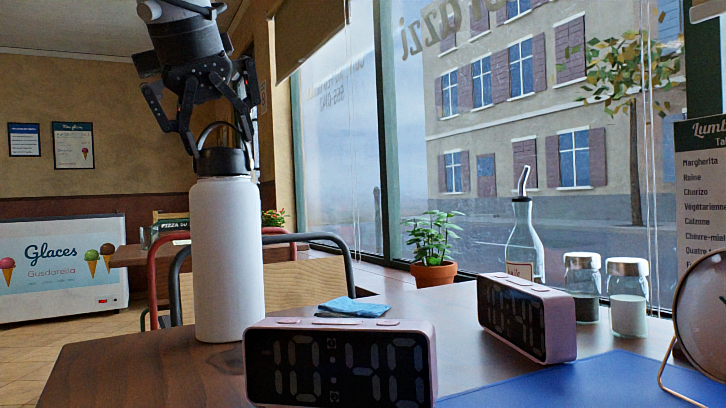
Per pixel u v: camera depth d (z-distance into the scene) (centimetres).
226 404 40.5
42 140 430.0
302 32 245.2
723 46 81.2
